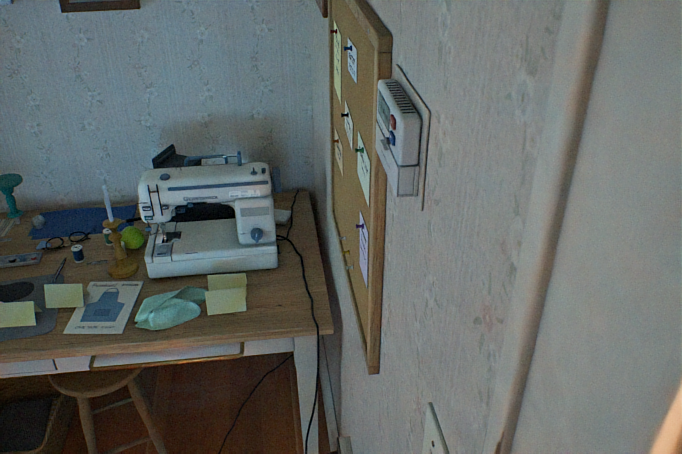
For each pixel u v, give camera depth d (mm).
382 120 690
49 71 1833
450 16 506
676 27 206
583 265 282
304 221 1960
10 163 1970
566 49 264
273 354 2497
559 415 319
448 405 605
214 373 2411
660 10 213
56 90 1866
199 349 1604
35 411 2164
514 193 402
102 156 1999
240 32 1846
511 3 383
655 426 235
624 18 235
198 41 1844
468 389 535
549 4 333
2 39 1766
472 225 492
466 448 554
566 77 266
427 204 629
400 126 607
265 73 1923
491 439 402
